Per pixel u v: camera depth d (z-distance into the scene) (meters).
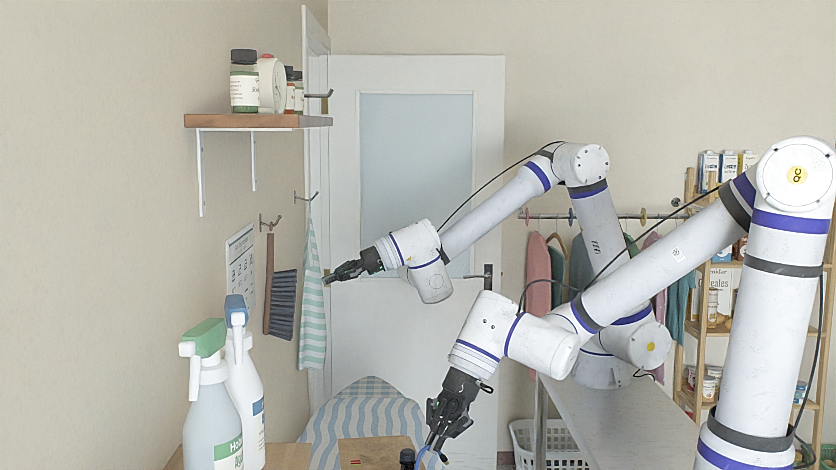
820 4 3.473
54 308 0.672
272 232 1.869
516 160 3.548
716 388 3.605
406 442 1.971
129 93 0.862
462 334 1.523
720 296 3.566
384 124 3.355
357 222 3.404
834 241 3.329
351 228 3.412
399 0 3.424
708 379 3.479
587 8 3.450
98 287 0.772
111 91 0.807
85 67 0.740
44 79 0.653
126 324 0.853
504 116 3.515
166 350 1.002
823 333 3.392
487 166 3.363
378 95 3.335
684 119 3.538
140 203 0.899
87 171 0.744
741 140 3.560
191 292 1.125
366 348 3.498
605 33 3.469
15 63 0.603
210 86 1.241
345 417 2.143
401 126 3.355
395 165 3.382
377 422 2.109
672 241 1.437
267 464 0.999
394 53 3.459
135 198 0.882
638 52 3.486
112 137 0.810
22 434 0.615
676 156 3.564
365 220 3.421
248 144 1.563
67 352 0.699
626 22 3.464
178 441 1.058
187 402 1.103
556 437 3.765
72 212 0.710
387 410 2.196
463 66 3.297
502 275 3.460
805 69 3.517
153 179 0.948
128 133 0.859
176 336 1.048
